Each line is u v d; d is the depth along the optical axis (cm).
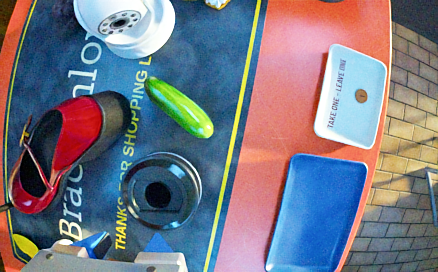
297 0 29.3
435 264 123.5
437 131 117.9
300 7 29.4
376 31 29.1
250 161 30.9
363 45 29.3
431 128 118.0
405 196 121.4
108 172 31.6
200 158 31.0
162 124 30.9
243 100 30.3
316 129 29.0
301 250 31.2
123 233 32.1
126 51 28.4
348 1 29.0
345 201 30.5
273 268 31.0
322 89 28.7
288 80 30.1
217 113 30.5
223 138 30.7
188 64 30.3
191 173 29.7
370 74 29.3
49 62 30.9
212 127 28.8
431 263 123.6
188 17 29.9
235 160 30.8
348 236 29.7
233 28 29.8
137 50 28.6
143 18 25.3
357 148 30.3
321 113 29.7
